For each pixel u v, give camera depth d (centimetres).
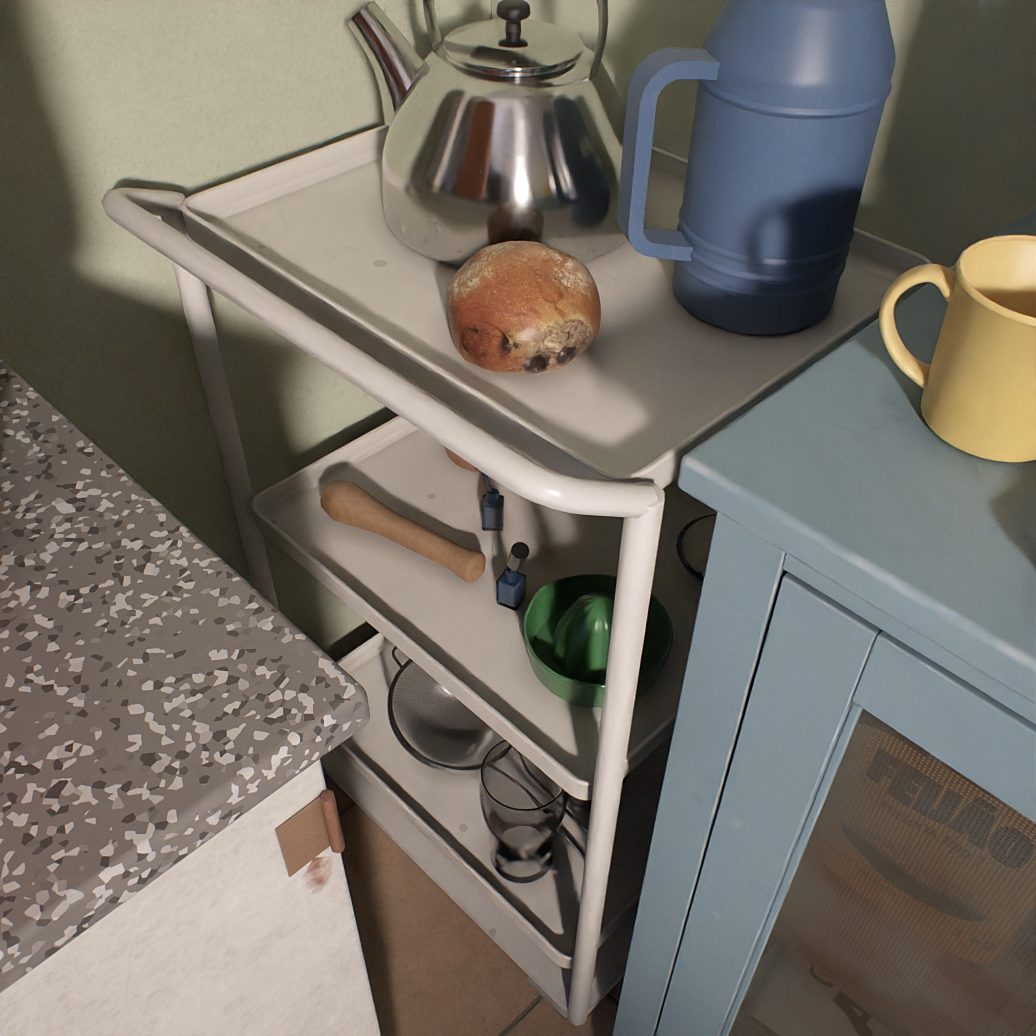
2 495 46.1
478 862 108.4
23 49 70.3
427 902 121.9
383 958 117.1
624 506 53.8
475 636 90.6
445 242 74.6
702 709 59.6
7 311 78.9
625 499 53.6
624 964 108.2
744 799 60.9
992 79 68.7
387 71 77.1
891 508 43.2
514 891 106.2
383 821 119.7
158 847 34.4
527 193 71.4
